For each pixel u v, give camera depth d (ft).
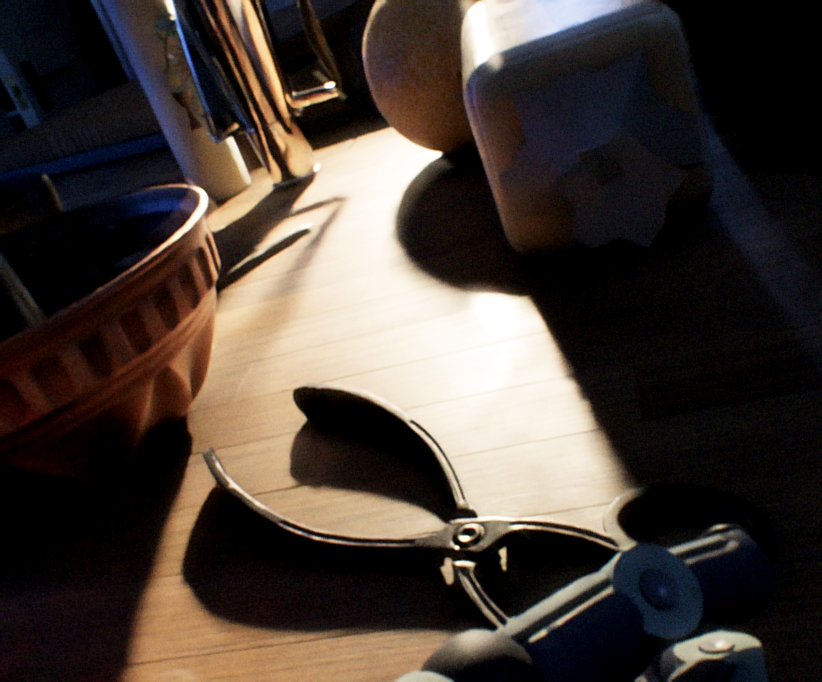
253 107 2.529
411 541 0.957
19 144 4.323
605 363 1.196
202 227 1.401
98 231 1.761
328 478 1.181
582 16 1.400
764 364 1.070
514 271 1.566
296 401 1.344
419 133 2.230
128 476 1.384
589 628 0.379
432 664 0.366
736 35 1.873
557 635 0.374
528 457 1.069
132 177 4.230
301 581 1.010
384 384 1.360
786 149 1.627
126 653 1.004
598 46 1.334
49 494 1.298
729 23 1.861
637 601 0.395
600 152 1.294
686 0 1.906
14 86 7.464
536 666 0.362
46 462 1.220
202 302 1.354
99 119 4.039
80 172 4.397
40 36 7.882
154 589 1.095
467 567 0.888
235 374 1.589
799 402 0.986
